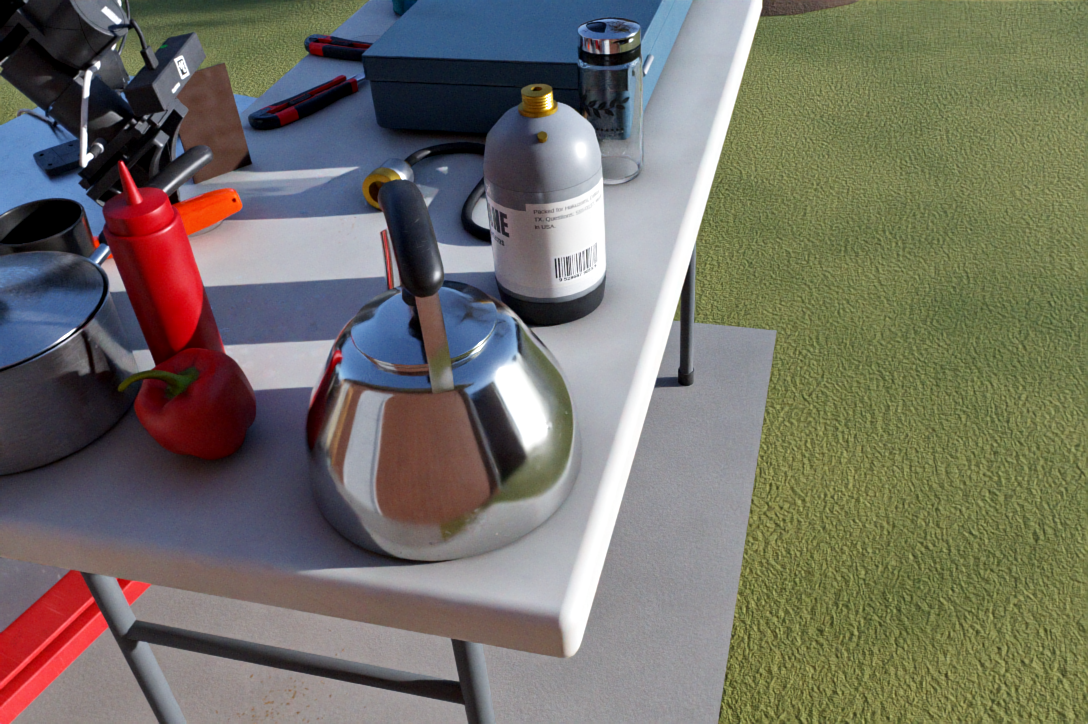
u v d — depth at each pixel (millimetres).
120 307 960
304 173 1154
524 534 694
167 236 743
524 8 1245
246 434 803
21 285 796
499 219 842
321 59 1428
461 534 671
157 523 733
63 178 1360
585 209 832
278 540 712
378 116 1203
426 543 673
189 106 1106
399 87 1172
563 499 715
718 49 1361
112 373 808
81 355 772
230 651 951
